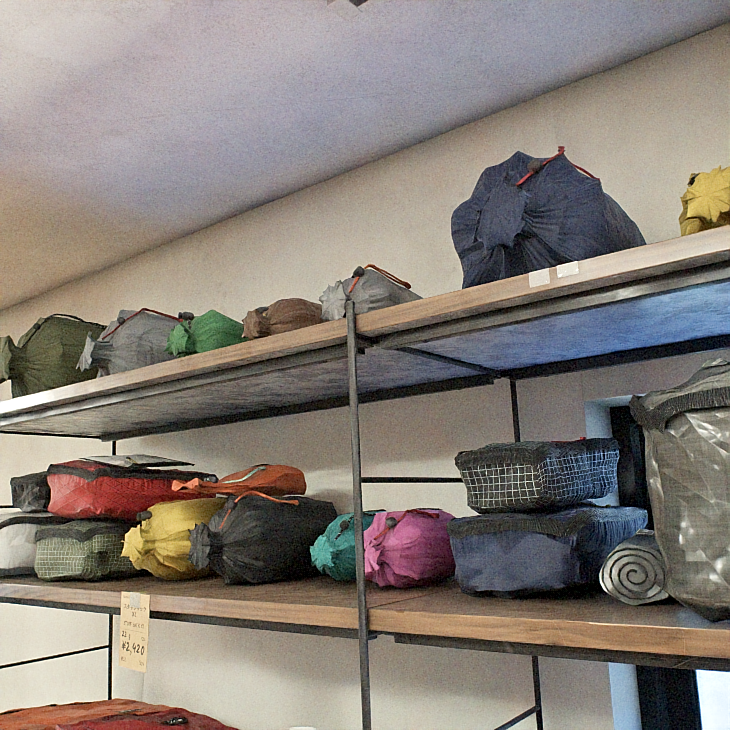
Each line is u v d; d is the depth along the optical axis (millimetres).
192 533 872
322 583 867
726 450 472
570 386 935
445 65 935
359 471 655
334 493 1152
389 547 763
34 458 1734
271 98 994
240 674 1228
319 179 1248
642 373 880
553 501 667
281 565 895
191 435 1385
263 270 1319
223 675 1253
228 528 875
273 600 723
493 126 1056
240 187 1265
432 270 1090
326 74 944
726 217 576
